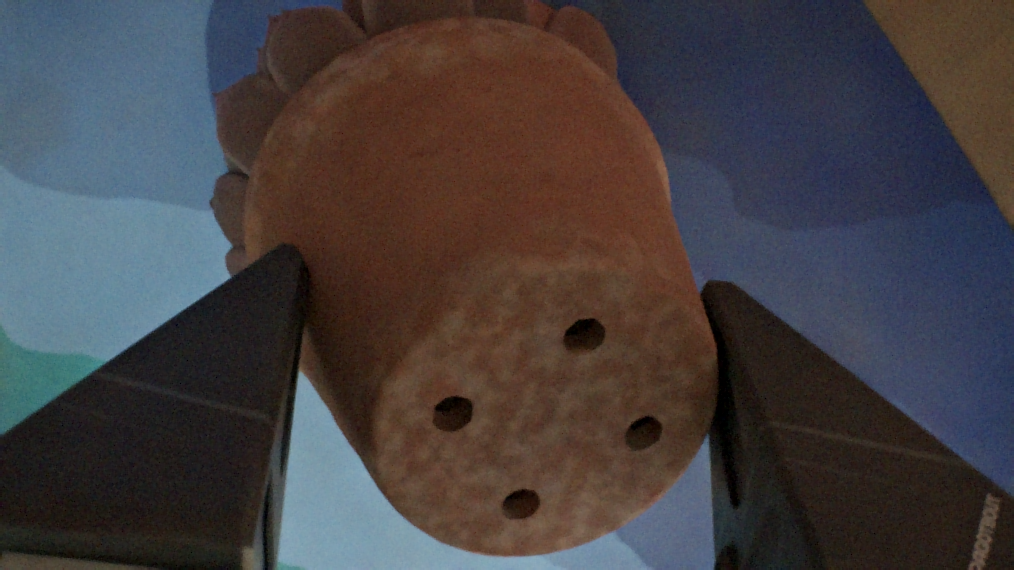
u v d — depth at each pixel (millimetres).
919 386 288
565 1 254
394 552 290
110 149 256
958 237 277
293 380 152
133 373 130
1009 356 288
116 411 124
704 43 259
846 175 271
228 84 254
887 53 263
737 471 146
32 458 114
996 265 280
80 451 117
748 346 152
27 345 268
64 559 109
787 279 277
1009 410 292
